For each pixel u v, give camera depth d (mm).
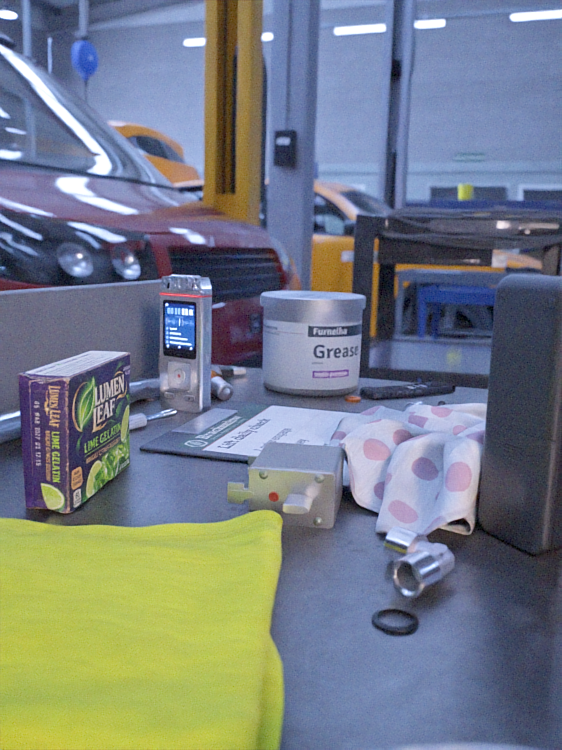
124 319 677
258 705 199
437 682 238
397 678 240
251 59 3770
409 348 2277
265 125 4069
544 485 327
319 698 228
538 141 12239
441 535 361
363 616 280
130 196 2295
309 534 357
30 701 185
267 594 261
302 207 4747
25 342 552
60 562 277
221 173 4112
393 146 7705
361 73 13093
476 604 292
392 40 7519
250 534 326
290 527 366
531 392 330
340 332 676
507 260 5135
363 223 1795
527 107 12218
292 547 342
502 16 12137
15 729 173
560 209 8231
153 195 2480
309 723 216
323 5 13142
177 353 602
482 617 281
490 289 3571
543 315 321
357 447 426
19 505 385
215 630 239
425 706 226
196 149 14449
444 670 245
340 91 13274
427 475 404
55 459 369
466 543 352
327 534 358
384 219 1757
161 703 189
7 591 245
